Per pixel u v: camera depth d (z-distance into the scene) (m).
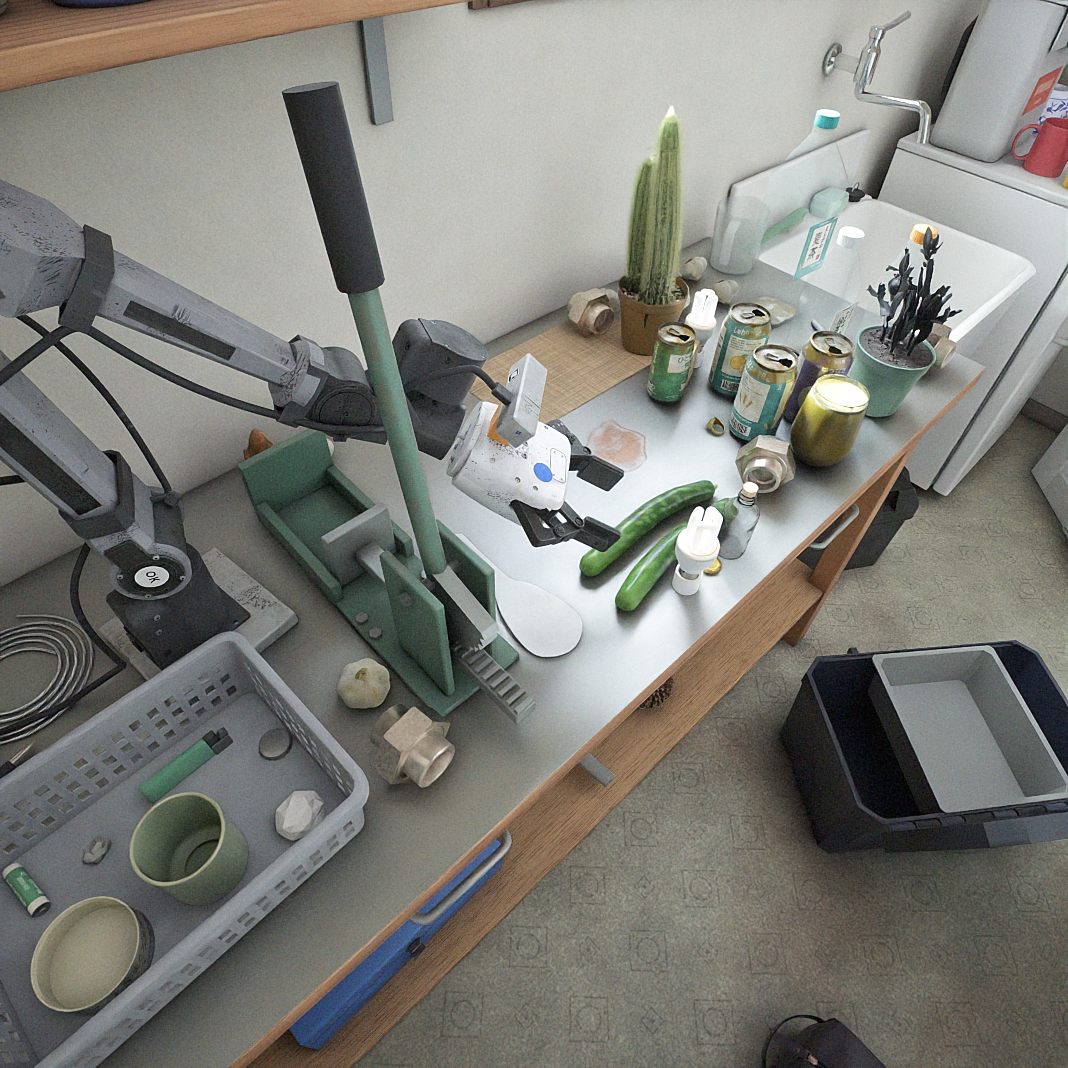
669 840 1.351
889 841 1.058
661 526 0.819
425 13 0.700
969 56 1.399
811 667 1.323
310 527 0.789
